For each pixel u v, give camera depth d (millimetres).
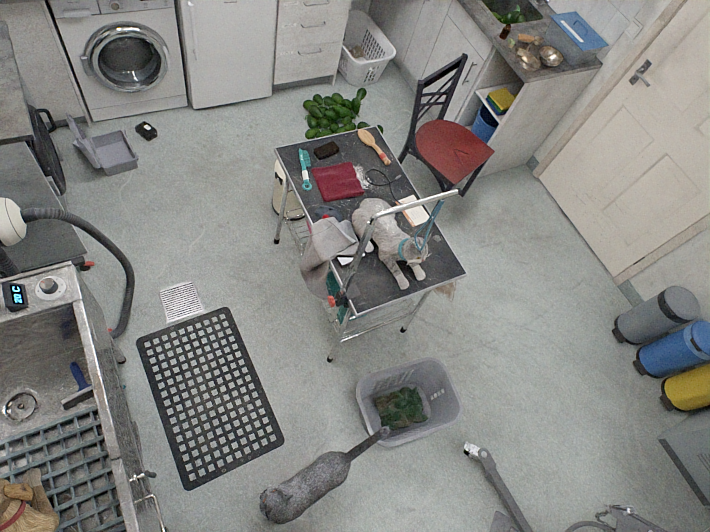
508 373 2709
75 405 1718
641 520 1683
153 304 2518
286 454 2283
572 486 2465
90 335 1485
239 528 2101
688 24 2357
